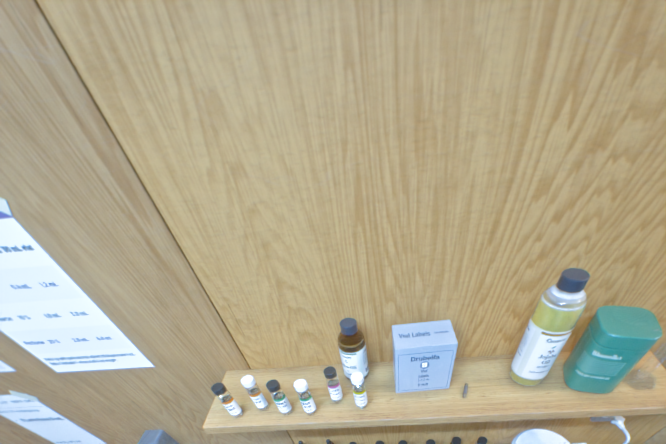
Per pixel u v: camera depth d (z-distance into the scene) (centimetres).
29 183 33.8
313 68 26.9
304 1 24.0
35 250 39.7
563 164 32.5
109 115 29.3
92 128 30.1
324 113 29.2
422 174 33.2
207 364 57.1
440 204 35.5
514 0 24.0
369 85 27.7
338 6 24.2
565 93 28.1
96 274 42.5
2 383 61.4
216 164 32.4
